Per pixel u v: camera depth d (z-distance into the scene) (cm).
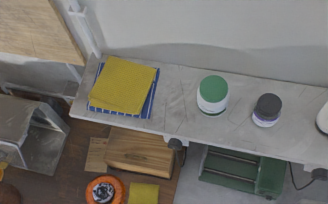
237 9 74.7
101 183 135.3
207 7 76.5
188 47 92.5
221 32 83.2
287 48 82.3
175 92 97.8
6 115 122.7
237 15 76.4
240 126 91.3
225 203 132.6
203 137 91.5
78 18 88.4
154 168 127.3
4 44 114.5
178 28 86.1
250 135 90.0
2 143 119.2
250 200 131.8
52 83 140.9
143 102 95.1
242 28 79.9
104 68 100.1
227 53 90.4
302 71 89.2
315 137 87.6
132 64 99.4
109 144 133.4
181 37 89.2
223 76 97.8
